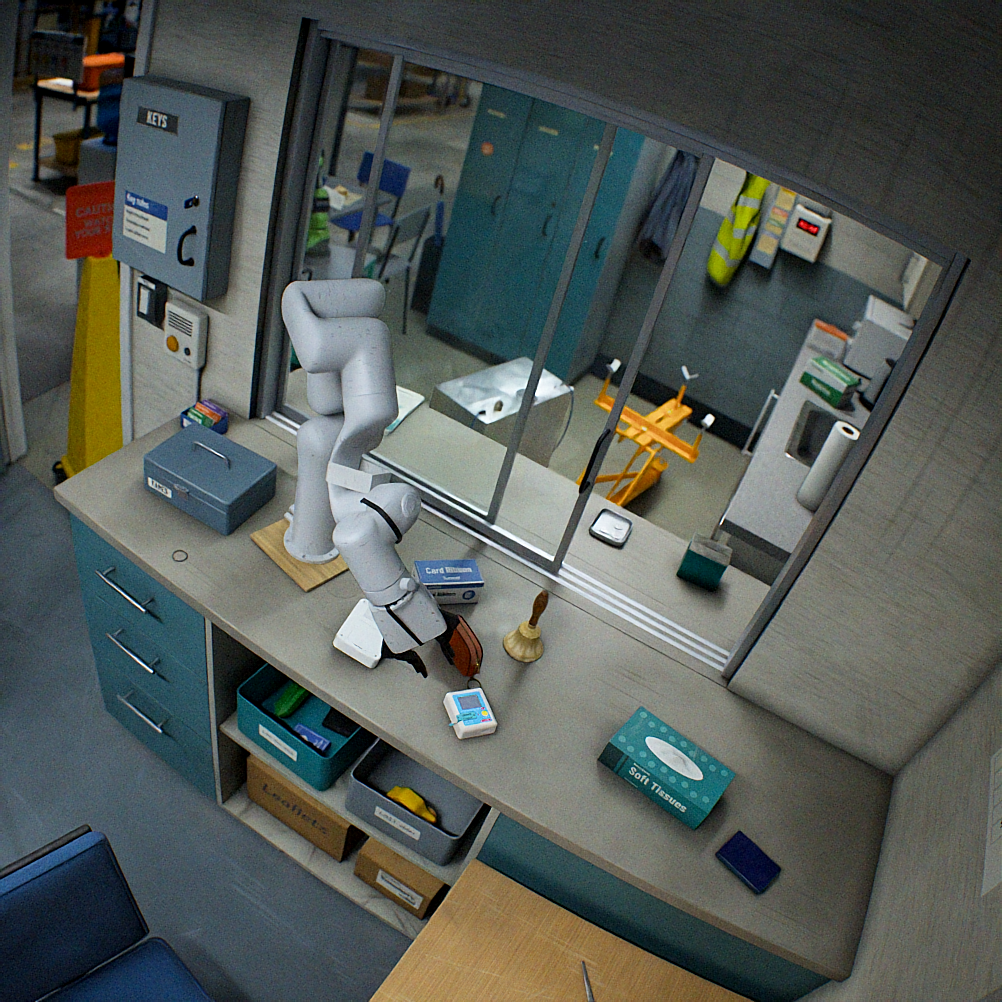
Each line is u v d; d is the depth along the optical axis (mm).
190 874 1874
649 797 1338
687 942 1276
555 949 1271
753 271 3899
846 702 1470
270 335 1802
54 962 1089
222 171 1535
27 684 2167
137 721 1993
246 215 1635
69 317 3868
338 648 1429
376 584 1166
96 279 2289
